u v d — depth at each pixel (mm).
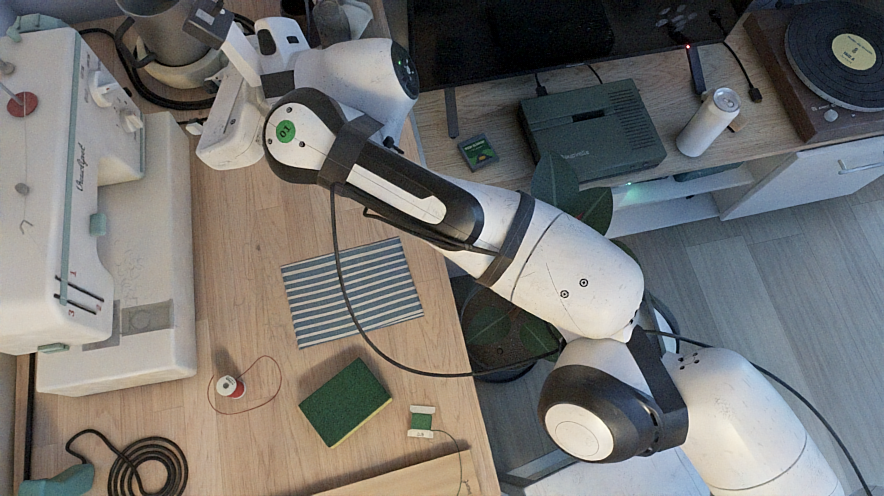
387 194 534
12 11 920
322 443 722
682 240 1643
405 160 534
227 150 670
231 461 711
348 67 617
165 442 714
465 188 534
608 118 1150
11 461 718
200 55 878
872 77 1178
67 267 533
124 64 917
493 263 537
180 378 731
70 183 563
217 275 799
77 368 664
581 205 902
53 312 509
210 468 707
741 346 1534
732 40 1307
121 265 712
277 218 833
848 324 1564
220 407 734
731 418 491
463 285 1576
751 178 1382
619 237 1641
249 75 664
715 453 503
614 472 901
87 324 554
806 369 1515
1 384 729
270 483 703
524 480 978
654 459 910
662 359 551
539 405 543
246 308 783
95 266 588
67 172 561
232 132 663
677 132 1211
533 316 898
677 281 1597
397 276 803
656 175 1176
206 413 731
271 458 714
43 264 512
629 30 1121
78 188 578
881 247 1652
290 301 785
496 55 1102
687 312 1565
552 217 545
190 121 734
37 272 509
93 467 699
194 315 762
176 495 695
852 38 1214
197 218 829
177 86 893
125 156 703
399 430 730
